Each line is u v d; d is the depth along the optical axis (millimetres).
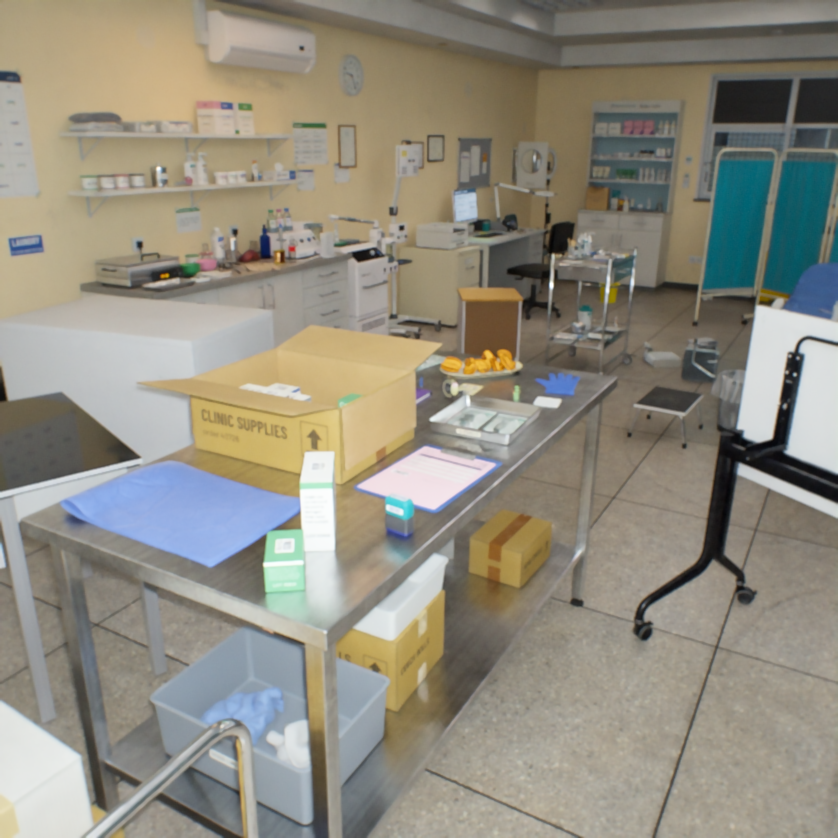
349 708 1991
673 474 4103
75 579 1696
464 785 2113
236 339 3227
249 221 5443
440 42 6746
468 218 7946
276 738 1866
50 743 1395
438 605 2166
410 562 1497
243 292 4716
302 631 1294
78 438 2412
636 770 2169
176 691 1902
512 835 1962
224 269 4835
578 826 1990
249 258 5102
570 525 3547
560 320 7589
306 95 5732
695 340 5572
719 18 7048
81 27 4074
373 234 6339
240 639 2090
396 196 6673
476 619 2433
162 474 1801
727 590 3046
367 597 1371
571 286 9367
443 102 7499
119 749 1902
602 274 5413
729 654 2665
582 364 6104
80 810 1388
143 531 1576
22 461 2237
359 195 6552
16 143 3880
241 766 1200
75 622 1717
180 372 2993
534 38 7979
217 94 4976
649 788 2109
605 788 2108
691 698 2453
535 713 2381
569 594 3007
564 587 3054
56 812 1345
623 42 8260
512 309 5663
